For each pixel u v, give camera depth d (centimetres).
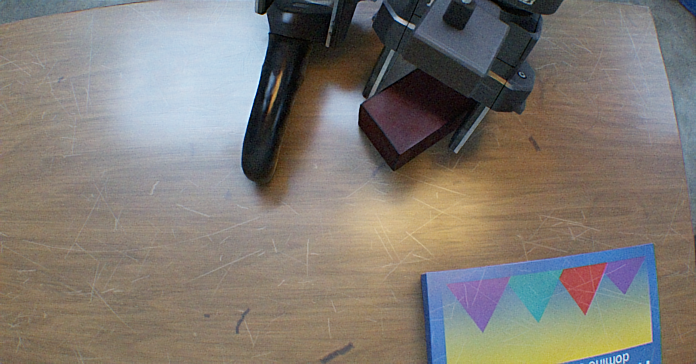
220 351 39.8
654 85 45.6
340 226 42.3
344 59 45.7
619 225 42.3
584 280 37.0
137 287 40.9
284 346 39.9
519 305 36.6
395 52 37.0
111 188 42.8
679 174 43.5
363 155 43.7
